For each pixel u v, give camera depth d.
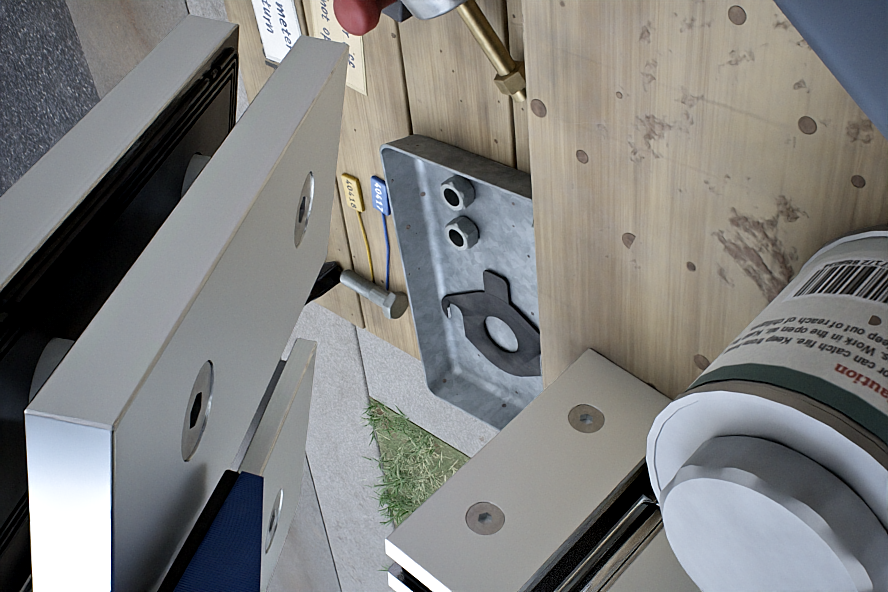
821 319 0.260
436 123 0.887
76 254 0.133
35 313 0.125
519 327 0.952
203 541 0.131
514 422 0.372
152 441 0.115
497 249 0.919
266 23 0.966
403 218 0.942
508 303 0.944
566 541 0.343
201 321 0.125
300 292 0.186
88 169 0.139
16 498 0.130
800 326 0.261
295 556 3.193
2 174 3.054
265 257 0.152
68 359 0.108
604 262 0.364
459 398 1.044
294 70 0.173
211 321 0.129
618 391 0.381
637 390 0.382
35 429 0.103
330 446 2.582
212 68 0.176
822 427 0.235
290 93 0.166
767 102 0.288
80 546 0.109
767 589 0.256
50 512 0.108
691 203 0.325
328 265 1.109
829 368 0.246
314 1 0.904
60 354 0.129
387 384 2.215
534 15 0.326
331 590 3.137
